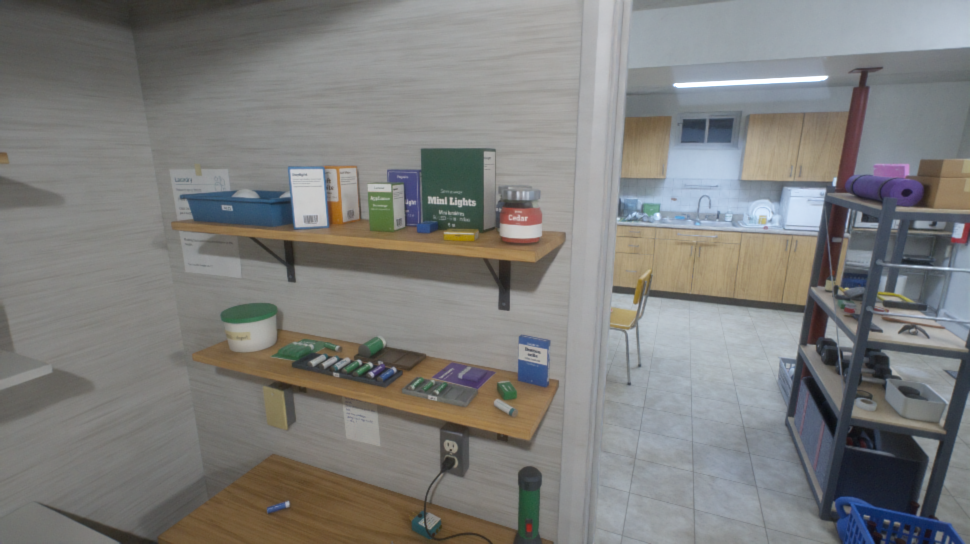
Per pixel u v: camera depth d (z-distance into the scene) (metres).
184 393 1.410
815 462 2.454
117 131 1.178
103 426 1.213
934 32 2.057
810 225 4.980
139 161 1.232
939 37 2.054
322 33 0.979
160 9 1.134
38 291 1.062
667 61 2.471
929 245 5.098
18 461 1.057
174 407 1.385
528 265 0.918
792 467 2.617
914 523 1.899
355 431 1.199
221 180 1.182
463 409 0.834
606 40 0.767
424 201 0.896
